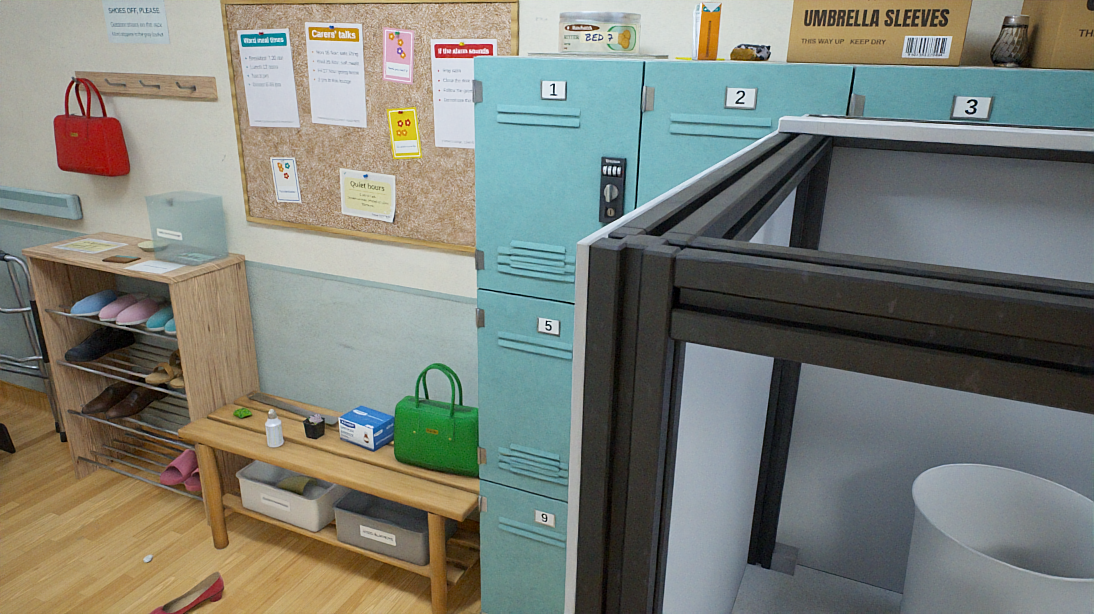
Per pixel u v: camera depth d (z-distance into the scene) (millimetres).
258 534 2660
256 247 2609
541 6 1931
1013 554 1068
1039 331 268
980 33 1562
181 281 2414
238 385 2713
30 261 2664
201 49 2441
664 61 1408
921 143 995
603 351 347
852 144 1031
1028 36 1368
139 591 2373
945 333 290
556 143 1544
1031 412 1072
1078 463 1066
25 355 3412
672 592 672
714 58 1448
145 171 2723
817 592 1238
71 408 2892
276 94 2354
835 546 1265
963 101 1226
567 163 1547
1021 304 268
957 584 914
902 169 1050
